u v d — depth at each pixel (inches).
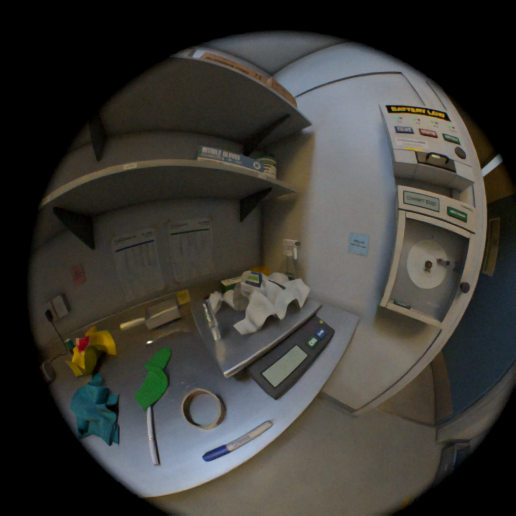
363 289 16.64
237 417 5.37
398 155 4.61
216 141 11.94
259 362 8.55
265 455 12.70
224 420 4.93
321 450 13.32
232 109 5.50
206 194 15.11
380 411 19.61
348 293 18.61
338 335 13.66
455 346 14.31
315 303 15.40
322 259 20.33
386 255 12.92
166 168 5.08
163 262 15.05
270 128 10.73
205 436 3.35
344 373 22.48
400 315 12.88
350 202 13.97
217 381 7.92
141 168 3.14
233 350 8.49
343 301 19.58
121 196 4.30
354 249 16.00
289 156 16.76
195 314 12.14
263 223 27.50
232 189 15.25
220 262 23.62
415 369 10.38
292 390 7.84
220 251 22.89
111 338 5.94
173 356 8.97
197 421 4.20
